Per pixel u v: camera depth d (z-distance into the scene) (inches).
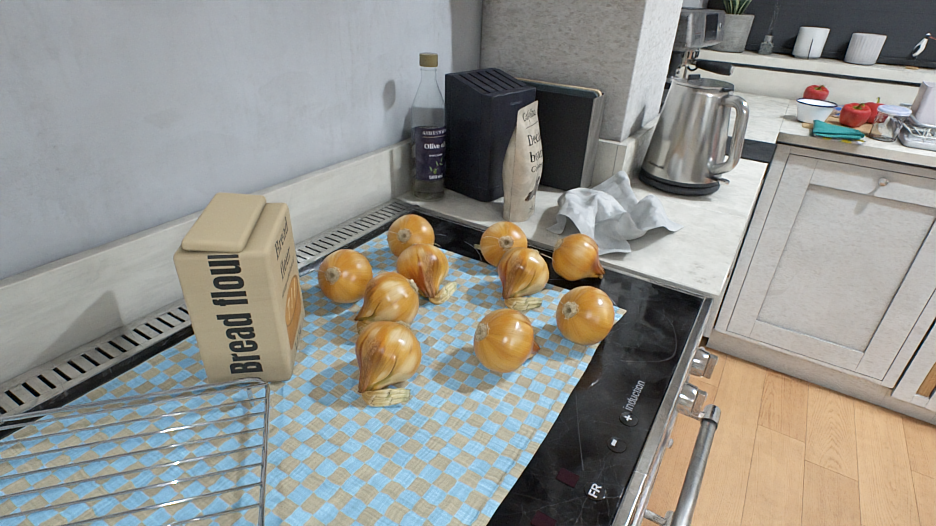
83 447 18.43
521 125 33.44
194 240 18.11
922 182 59.53
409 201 39.15
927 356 66.52
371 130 36.20
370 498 17.08
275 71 28.21
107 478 17.38
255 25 26.42
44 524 15.82
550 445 19.55
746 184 46.05
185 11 23.32
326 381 21.90
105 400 19.14
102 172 22.34
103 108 21.66
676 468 62.80
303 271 29.86
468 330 25.52
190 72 24.31
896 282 65.28
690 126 40.58
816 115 66.93
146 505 16.59
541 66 42.77
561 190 42.65
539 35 41.80
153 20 22.31
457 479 17.91
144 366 22.20
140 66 22.40
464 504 17.11
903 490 61.50
